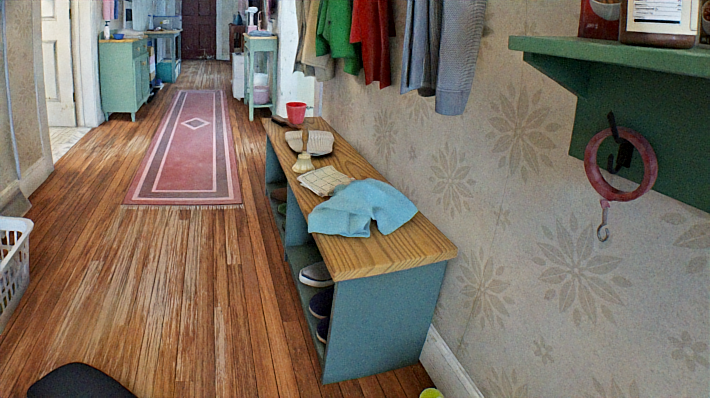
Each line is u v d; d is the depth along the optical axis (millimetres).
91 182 1917
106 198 1749
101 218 1550
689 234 250
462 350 631
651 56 218
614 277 337
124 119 3223
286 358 826
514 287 528
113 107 3107
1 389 613
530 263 503
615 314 319
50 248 1266
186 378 750
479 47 707
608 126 378
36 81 1868
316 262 1178
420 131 947
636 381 257
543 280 465
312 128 1675
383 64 1104
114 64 3072
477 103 710
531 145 545
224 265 1268
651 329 263
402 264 682
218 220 1605
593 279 370
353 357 726
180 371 772
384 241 763
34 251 1228
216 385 733
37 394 578
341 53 1258
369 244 757
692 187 249
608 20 336
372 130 1275
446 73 655
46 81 2818
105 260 1242
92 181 1931
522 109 575
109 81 3081
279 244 1413
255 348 865
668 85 293
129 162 2250
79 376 650
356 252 730
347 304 701
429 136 899
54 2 2777
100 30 3137
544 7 523
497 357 522
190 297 1080
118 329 902
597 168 384
